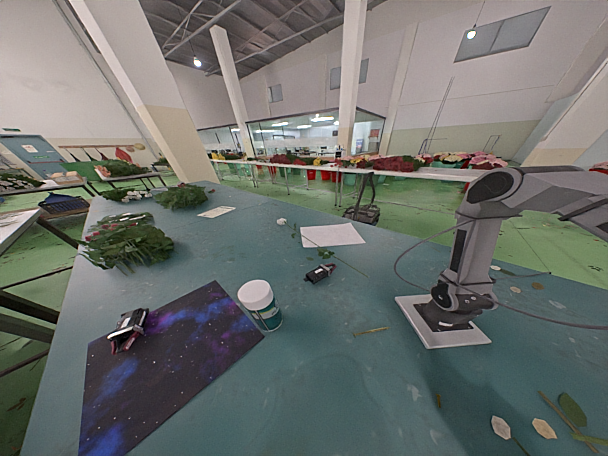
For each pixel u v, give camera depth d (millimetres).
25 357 938
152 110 2644
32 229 2562
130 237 685
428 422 258
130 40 2250
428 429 252
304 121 9557
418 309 415
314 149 13441
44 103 5940
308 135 13435
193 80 11570
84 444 249
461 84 7914
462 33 7094
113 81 6913
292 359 341
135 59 2338
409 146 10404
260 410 276
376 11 7938
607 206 151
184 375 321
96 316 446
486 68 7298
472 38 7100
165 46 9121
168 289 524
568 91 6538
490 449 234
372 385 300
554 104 6607
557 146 3342
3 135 5582
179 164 3176
